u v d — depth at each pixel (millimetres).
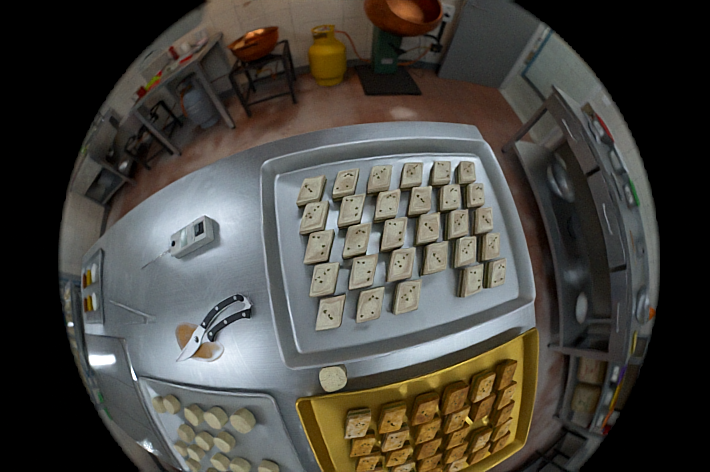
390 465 225
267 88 1358
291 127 1281
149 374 247
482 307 294
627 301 360
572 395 893
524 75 1616
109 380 200
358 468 223
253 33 703
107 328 246
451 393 248
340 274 294
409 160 324
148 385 240
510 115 1430
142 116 599
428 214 283
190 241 270
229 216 302
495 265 275
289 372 273
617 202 393
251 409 258
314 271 266
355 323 285
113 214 1145
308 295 289
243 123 1288
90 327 230
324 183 296
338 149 295
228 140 1261
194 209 303
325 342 280
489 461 230
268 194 290
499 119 1399
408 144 305
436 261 272
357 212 278
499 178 302
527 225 1239
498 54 961
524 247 279
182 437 203
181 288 282
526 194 1280
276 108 1313
